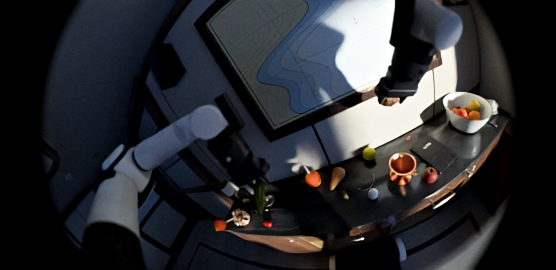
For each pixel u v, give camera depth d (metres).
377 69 0.365
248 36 0.392
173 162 0.929
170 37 0.417
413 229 0.443
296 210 0.534
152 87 0.594
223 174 0.877
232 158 0.261
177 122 0.232
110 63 0.243
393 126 0.476
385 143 0.534
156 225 1.210
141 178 0.163
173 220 1.557
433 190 0.203
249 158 0.301
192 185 1.071
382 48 0.318
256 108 0.524
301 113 0.519
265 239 0.576
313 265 0.690
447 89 0.279
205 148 0.765
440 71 0.261
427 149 0.316
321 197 0.526
